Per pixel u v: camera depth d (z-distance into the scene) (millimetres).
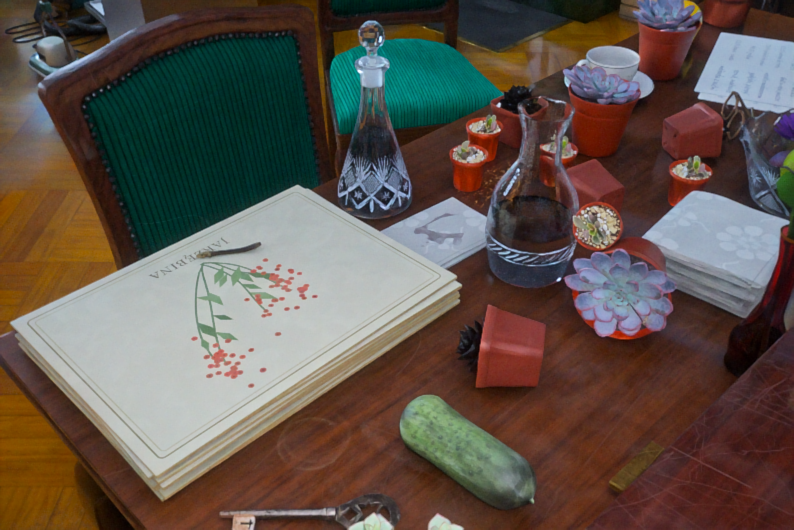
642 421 794
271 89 1245
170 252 965
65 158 2777
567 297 949
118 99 1096
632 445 770
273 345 832
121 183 1132
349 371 845
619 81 1193
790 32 1607
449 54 2247
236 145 1235
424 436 727
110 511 1003
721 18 1622
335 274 929
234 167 1243
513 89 1218
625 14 3805
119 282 919
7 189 2615
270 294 900
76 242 2375
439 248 1020
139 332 850
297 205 1047
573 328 905
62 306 885
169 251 967
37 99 3149
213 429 742
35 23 3803
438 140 1263
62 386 825
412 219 1075
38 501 1645
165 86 1132
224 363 811
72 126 1067
